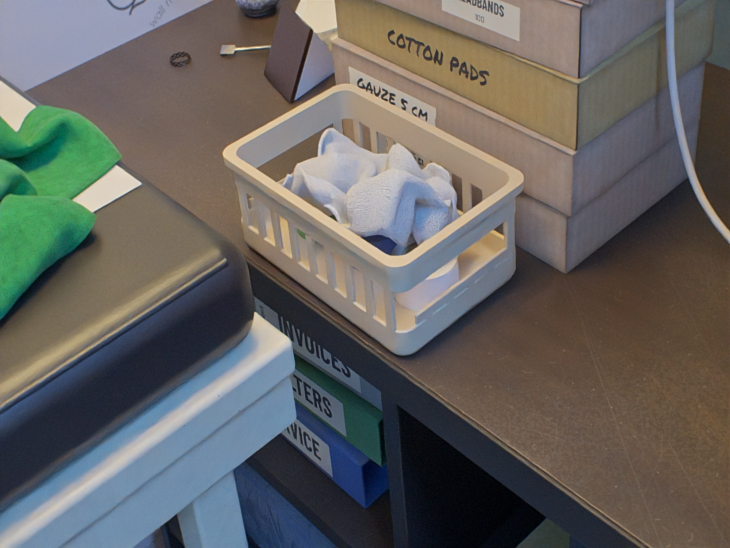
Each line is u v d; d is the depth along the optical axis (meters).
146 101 1.008
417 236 0.719
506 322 0.724
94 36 1.137
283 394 0.705
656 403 0.655
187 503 0.676
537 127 0.719
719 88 0.927
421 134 0.782
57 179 0.710
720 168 0.836
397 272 0.660
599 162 0.726
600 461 0.624
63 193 0.696
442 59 0.766
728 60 0.965
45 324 0.601
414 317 0.694
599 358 0.689
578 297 0.736
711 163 0.843
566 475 0.619
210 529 0.719
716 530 0.580
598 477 0.615
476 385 0.681
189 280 0.627
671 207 0.804
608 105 0.706
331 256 0.719
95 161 0.717
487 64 0.732
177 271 0.628
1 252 0.612
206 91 1.011
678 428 0.638
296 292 0.770
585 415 0.653
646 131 0.756
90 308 0.608
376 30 0.814
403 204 0.697
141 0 1.162
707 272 0.743
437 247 0.674
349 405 0.937
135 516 0.647
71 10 1.107
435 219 0.712
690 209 0.800
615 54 0.695
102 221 0.673
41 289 0.626
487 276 0.731
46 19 1.091
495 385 0.680
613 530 0.589
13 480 0.575
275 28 1.100
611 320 0.715
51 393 0.576
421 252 0.667
